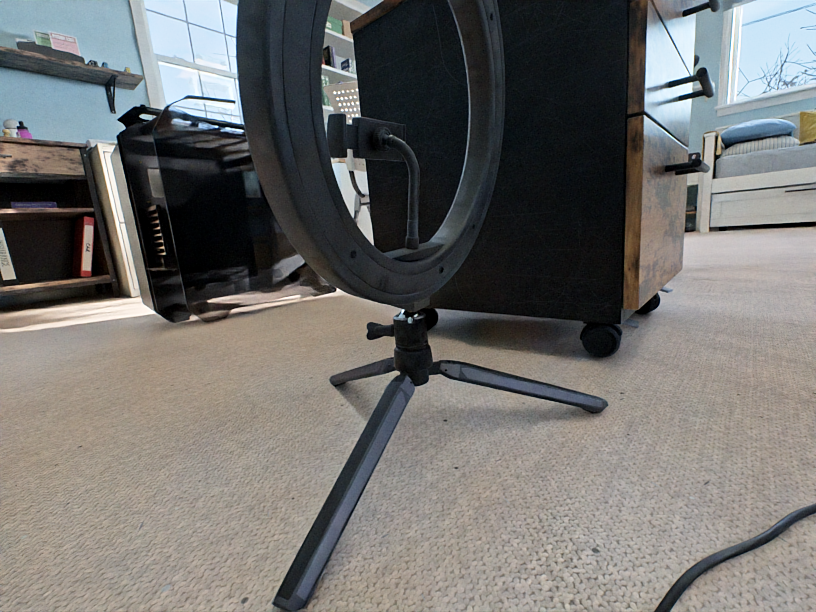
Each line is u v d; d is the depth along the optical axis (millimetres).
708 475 294
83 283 1843
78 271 1933
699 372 478
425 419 418
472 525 264
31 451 422
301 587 214
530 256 556
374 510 287
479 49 351
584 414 400
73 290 2153
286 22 184
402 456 353
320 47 203
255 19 180
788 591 202
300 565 222
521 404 434
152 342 893
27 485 358
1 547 282
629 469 308
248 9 182
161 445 411
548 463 325
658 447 334
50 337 1057
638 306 478
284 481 331
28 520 309
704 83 521
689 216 3753
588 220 494
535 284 559
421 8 592
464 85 570
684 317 724
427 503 289
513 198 555
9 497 342
